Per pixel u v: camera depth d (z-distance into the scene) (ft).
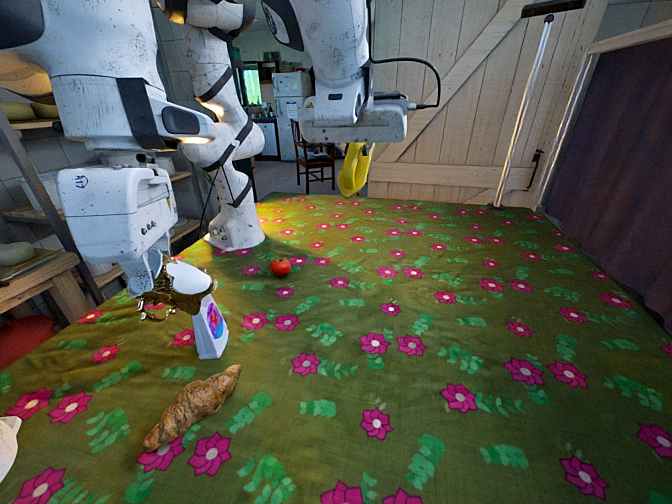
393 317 2.082
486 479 1.193
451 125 4.634
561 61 3.871
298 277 2.575
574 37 3.723
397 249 3.007
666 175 2.067
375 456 1.279
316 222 3.709
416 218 3.757
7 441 1.316
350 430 1.381
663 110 2.184
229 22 2.139
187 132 0.876
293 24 1.214
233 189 2.820
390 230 3.438
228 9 2.057
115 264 4.859
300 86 17.973
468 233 3.316
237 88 5.941
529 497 1.137
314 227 3.567
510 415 1.429
